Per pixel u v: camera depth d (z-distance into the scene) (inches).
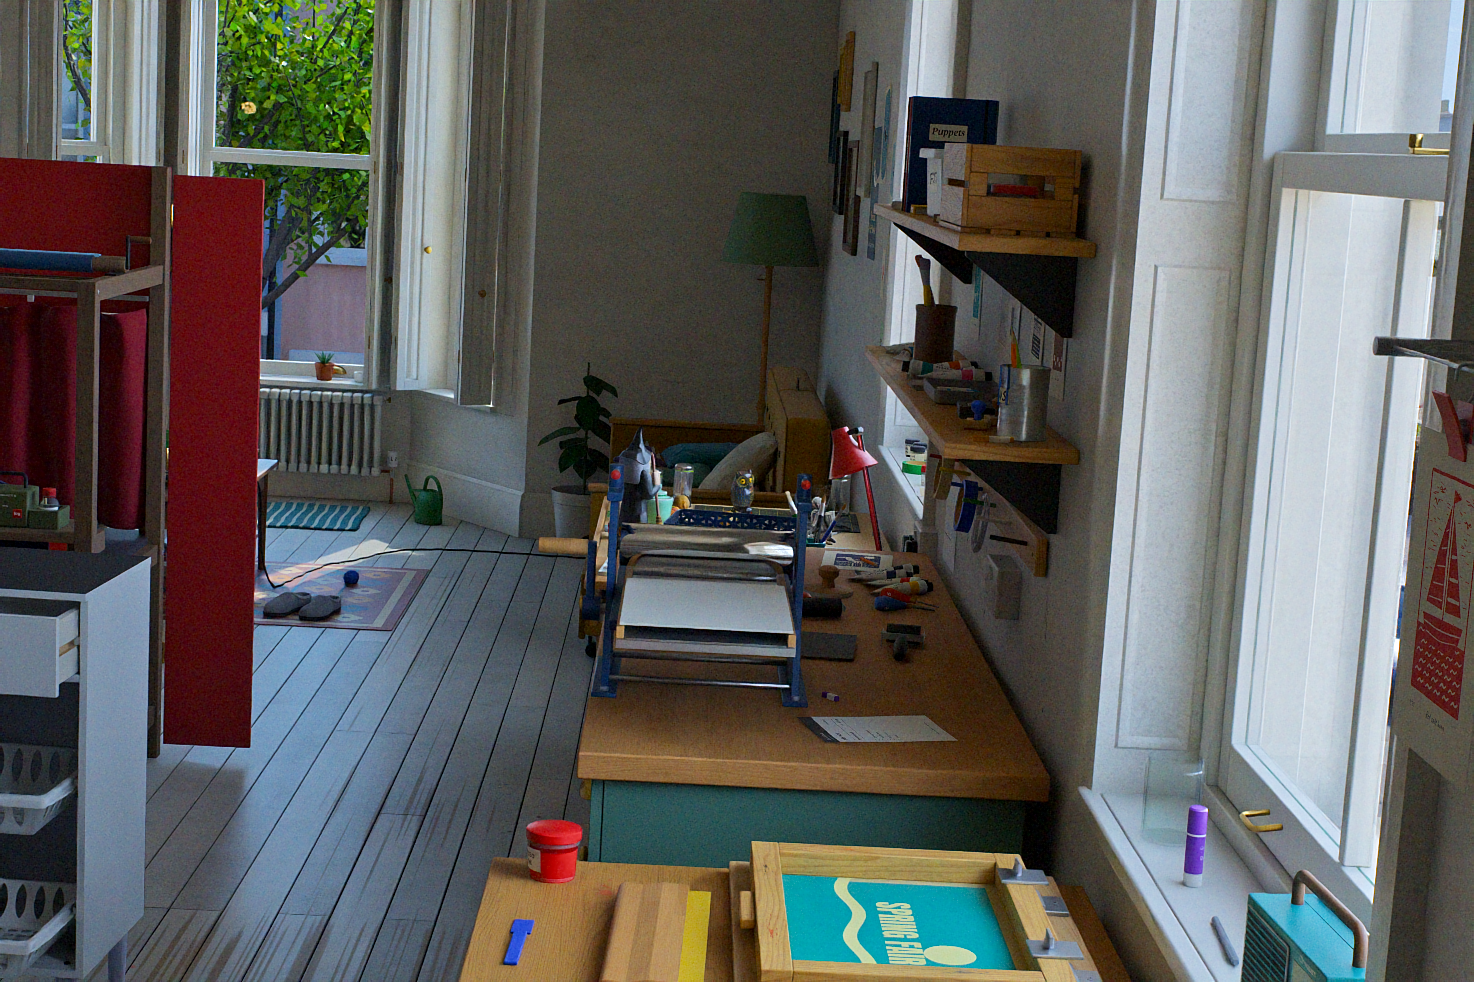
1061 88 146.23
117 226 244.09
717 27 386.58
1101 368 127.04
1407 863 68.58
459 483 413.48
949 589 191.28
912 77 248.81
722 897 113.83
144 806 184.25
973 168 133.22
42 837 185.49
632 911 108.45
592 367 394.96
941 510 200.07
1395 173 93.72
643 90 387.98
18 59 392.41
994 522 152.76
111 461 246.08
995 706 146.35
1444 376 66.60
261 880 213.36
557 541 146.17
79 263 223.65
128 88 416.76
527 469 397.47
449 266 422.97
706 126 389.05
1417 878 68.66
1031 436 134.28
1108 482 119.50
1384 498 94.07
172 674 251.55
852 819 131.70
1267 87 113.31
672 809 131.45
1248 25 114.62
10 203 243.56
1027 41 162.58
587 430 387.49
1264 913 87.18
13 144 393.63
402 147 410.70
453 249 422.02
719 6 386.06
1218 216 116.20
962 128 168.92
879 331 273.90
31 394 245.31
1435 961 67.76
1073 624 131.58
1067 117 143.26
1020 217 133.69
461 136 417.91
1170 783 120.66
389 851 223.92
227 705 252.17
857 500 293.68
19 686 162.82
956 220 136.00
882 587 180.44
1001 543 162.29
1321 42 112.83
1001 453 131.80
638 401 395.97
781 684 144.59
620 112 388.47
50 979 186.44
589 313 393.54
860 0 337.57
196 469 248.16
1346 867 96.37
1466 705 56.07
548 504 397.69
